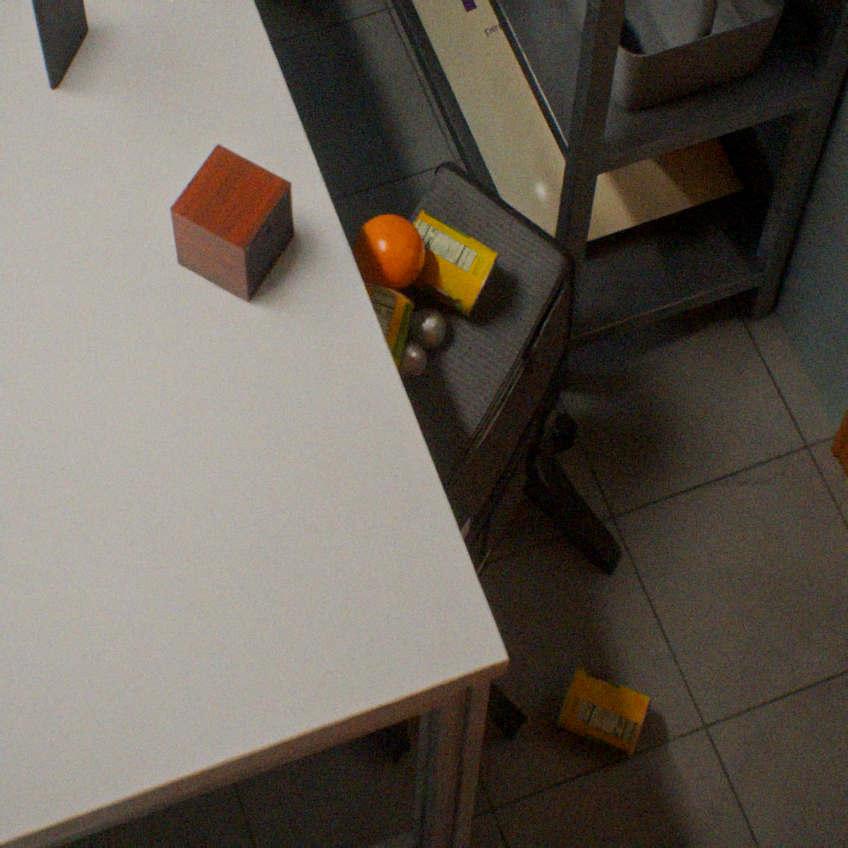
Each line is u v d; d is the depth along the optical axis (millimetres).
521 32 2393
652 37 2385
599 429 2690
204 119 1985
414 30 2885
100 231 1916
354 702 1675
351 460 1791
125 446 1797
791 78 2360
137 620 1711
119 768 1644
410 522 1760
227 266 1843
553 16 2406
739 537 2609
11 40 2035
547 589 2570
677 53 2253
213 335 1857
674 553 2597
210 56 2026
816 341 2672
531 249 2237
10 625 1708
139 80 2010
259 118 1986
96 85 2006
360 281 1889
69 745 1654
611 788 2436
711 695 2498
